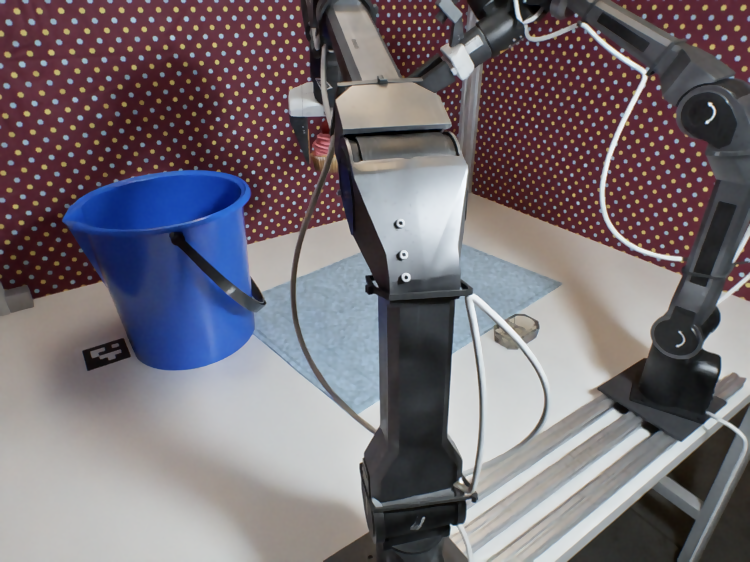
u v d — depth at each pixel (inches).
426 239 13.17
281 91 45.86
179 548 22.18
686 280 25.22
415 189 13.21
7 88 34.78
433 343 14.08
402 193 13.14
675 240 43.75
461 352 34.52
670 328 25.99
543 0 25.48
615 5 24.38
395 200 13.09
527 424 28.61
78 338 36.13
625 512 56.42
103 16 36.23
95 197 32.22
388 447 15.72
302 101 25.84
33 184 37.85
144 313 30.41
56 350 34.89
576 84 47.47
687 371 26.86
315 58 22.69
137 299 29.88
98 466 26.13
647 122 42.99
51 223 39.55
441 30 53.07
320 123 49.36
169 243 28.09
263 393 30.97
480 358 14.01
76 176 39.25
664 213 43.90
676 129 41.22
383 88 14.93
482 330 36.53
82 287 42.62
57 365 33.44
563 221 52.94
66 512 23.77
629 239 47.30
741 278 40.22
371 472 16.17
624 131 44.87
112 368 33.14
